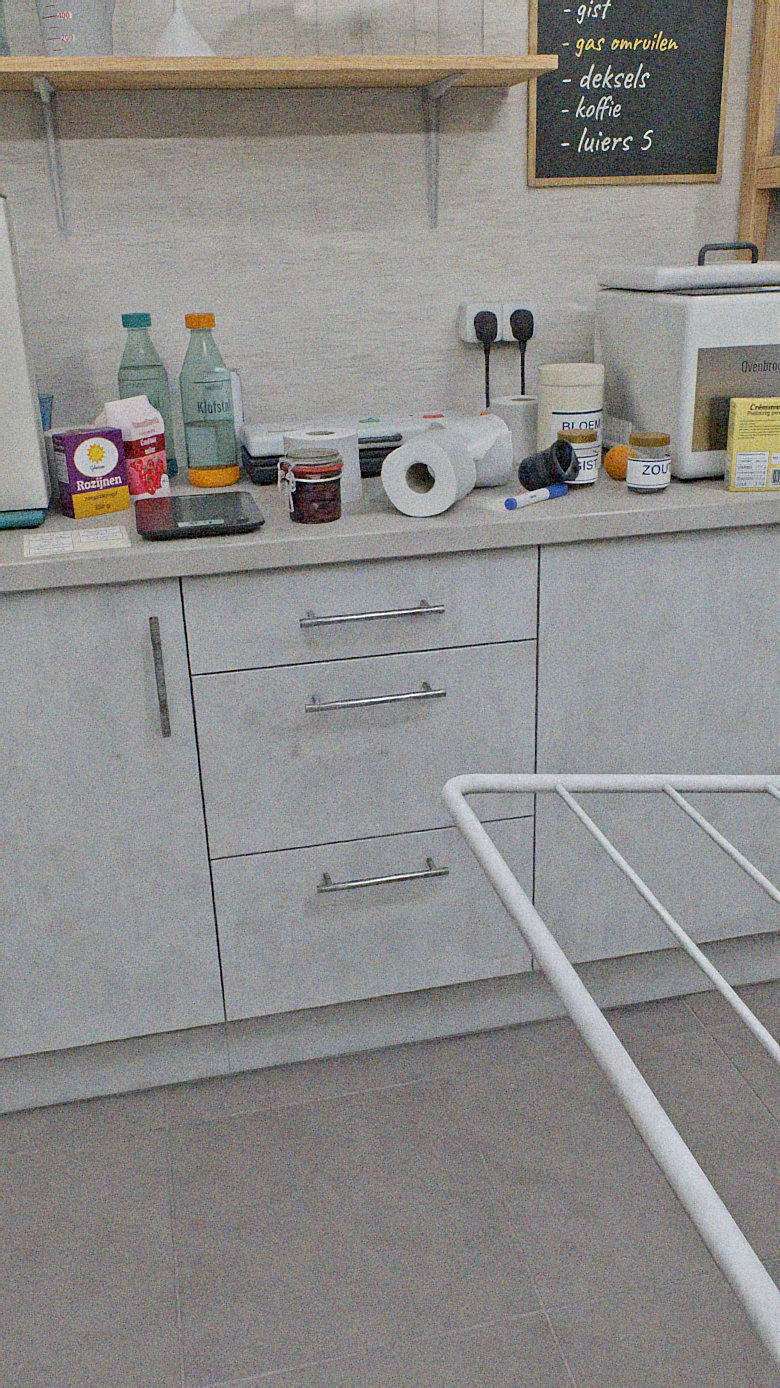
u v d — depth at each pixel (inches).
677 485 68.53
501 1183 65.19
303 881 67.69
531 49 74.97
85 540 60.18
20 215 72.28
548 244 80.13
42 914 64.71
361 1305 58.03
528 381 83.29
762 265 69.41
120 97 71.19
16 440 62.57
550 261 80.58
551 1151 67.34
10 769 61.27
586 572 64.61
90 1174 66.82
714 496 65.41
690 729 69.89
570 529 62.53
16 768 61.32
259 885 67.14
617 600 65.67
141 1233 62.71
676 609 66.72
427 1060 75.11
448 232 78.36
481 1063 74.68
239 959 68.63
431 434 63.15
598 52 75.93
